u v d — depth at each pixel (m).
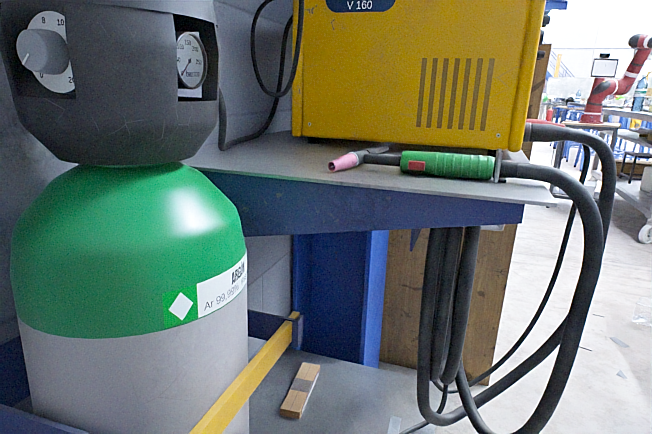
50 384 0.408
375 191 0.546
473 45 0.743
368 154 0.624
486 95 0.755
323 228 0.582
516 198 0.488
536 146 9.159
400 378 1.211
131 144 0.380
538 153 8.109
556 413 1.538
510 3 0.711
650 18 21.874
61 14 0.352
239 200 0.613
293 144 0.872
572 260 2.949
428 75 0.777
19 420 0.414
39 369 0.410
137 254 0.379
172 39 0.366
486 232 1.418
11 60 0.409
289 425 1.031
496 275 1.467
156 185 0.412
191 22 0.490
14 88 0.372
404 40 0.775
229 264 0.446
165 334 0.402
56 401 0.411
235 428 0.504
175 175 0.436
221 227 0.438
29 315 0.396
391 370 1.732
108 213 0.385
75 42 0.337
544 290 2.485
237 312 0.475
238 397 0.464
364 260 1.336
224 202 0.472
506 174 0.567
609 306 2.328
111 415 0.408
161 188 0.412
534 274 2.699
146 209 0.395
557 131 0.755
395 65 0.791
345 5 0.792
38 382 0.418
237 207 0.617
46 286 0.378
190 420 0.441
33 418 0.410
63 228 0.379
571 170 6.414
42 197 0.411
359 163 0.625
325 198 0.570
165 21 0.361
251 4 0.907
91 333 0.383
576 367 1.799
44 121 0.363
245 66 0.913
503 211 0.503
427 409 0.743
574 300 0.567
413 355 1.718
